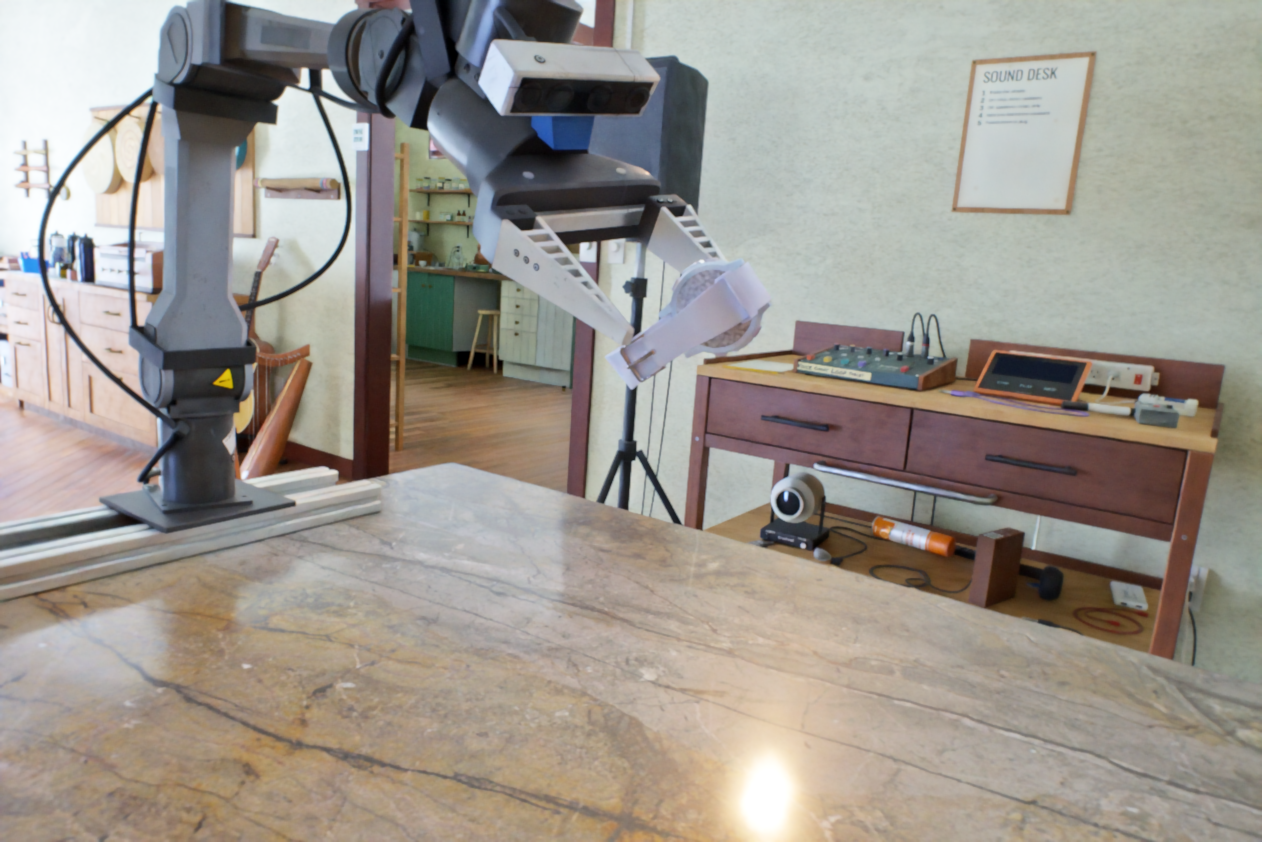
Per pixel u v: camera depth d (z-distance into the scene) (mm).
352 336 3971
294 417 3905
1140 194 2123
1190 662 2173
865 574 2083
